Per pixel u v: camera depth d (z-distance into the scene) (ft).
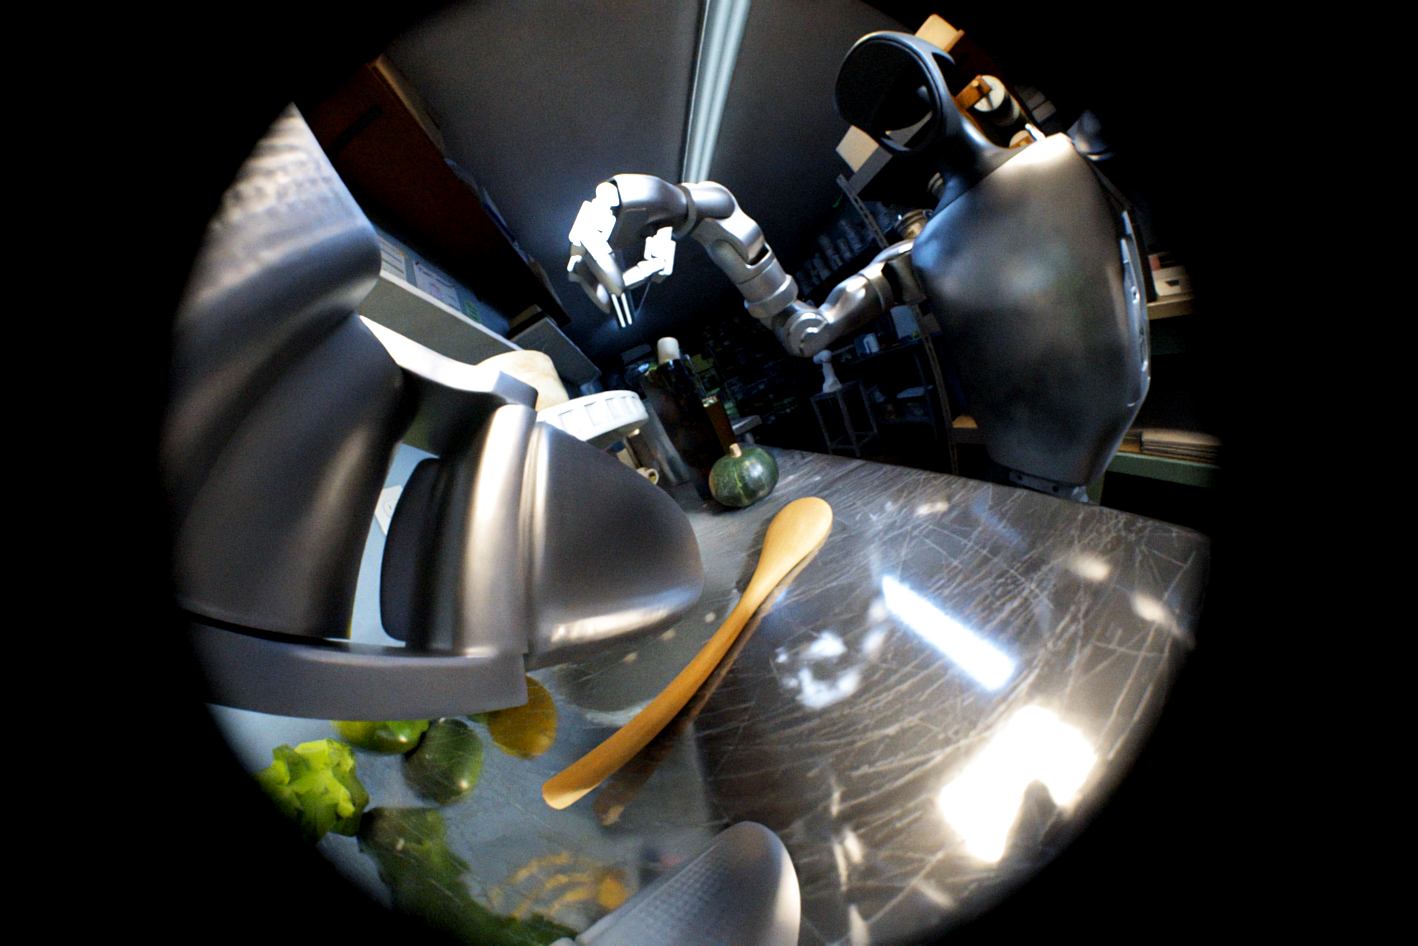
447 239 1.486
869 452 6.850
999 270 0.259
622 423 0.730
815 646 0.259
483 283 2.447
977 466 3.388
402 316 0.743
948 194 0.286
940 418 4.824
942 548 0.262
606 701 0.296
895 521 0.374
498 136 1.121
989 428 0.535
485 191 1.621
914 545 0.303
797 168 3.269
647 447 2.516
